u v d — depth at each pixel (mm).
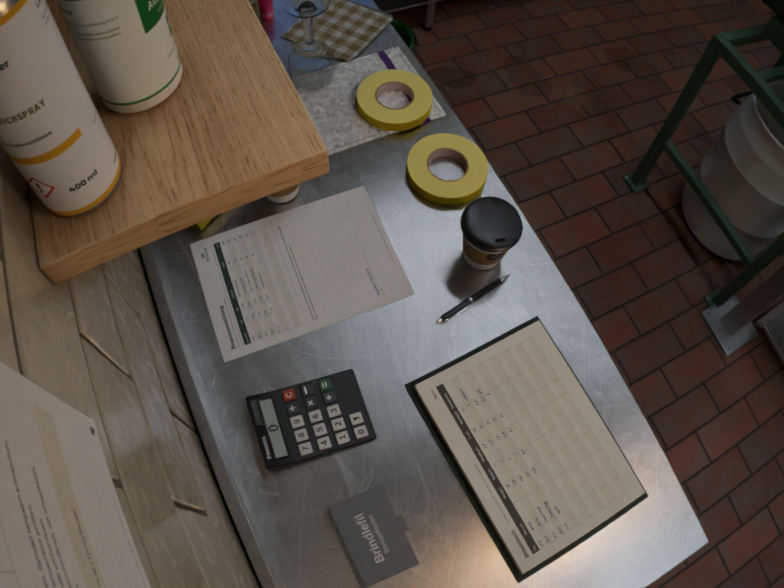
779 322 1867
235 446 807
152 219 390
